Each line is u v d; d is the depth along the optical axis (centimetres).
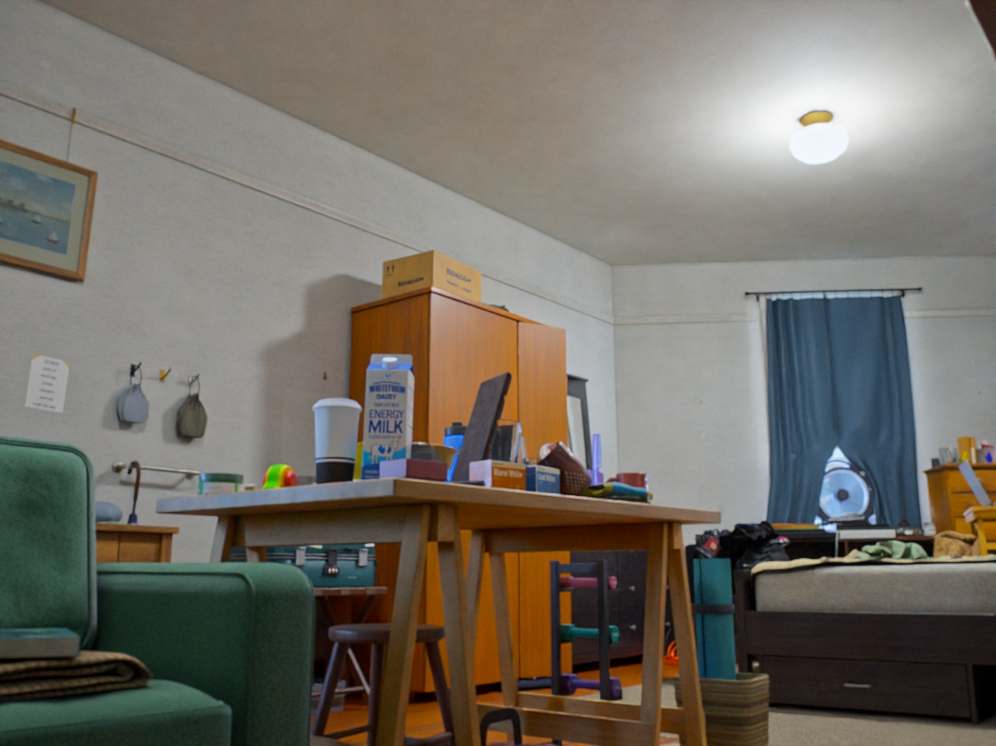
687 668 227.5
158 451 382.0
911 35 394.5
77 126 373.9
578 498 188.6
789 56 412.5
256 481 418.4
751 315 677.3
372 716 235.0
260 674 126.2
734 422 663.0
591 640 527.2
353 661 394.4
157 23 385.4
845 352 661.6
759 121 473.4
